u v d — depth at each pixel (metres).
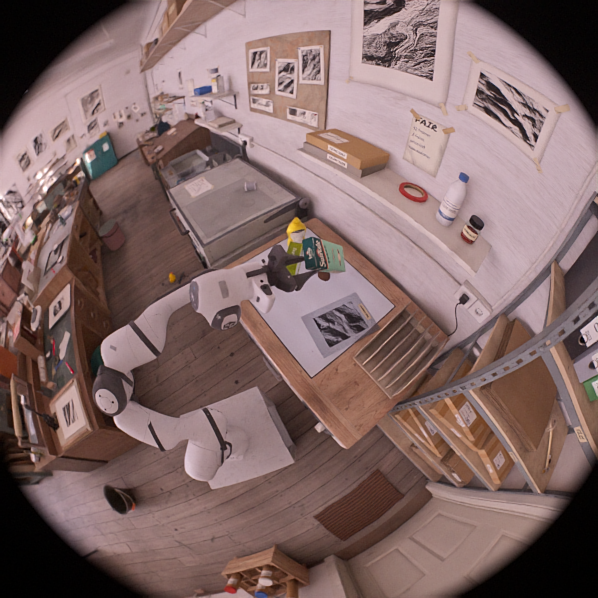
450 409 0.769
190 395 1.647
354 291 1.101
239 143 1.662
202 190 1.343
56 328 1.086
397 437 1.375
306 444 1.484
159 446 0.465
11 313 1.830
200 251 1.253
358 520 1.104
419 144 0.632
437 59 0.304
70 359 0.981
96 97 2.223
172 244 2.499
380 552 0.762
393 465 1.358
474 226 0.547
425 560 0.406
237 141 1.667
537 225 0.402
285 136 1.186
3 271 1.450
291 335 0.986
